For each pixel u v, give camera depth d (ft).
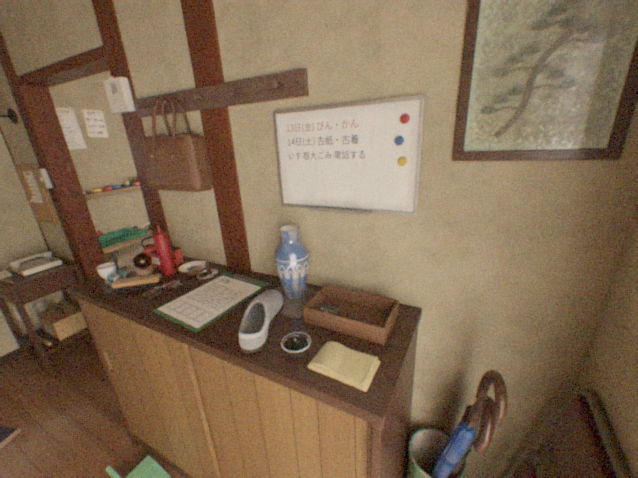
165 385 3.376
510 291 2.470
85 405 5.551
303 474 2.705
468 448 2.636
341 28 2.428
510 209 2.275
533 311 2.435
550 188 2.113
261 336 2.408
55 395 5.816
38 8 4.294
